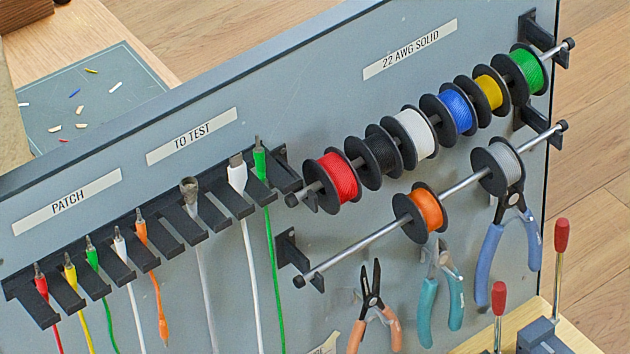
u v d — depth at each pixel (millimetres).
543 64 1467
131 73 2155
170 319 1437
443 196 1519
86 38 2215
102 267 1278
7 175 1227
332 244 1532
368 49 1396
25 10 2220
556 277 1708
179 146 1309
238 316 1501
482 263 1663
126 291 1374
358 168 1421
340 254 1469
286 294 1531
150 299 1402
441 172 1581
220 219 1312
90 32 2224
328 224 1509
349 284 1591
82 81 2146
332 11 1358
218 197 1330
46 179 1234
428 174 1569
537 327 1748
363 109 1441
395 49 1421
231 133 1343
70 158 1239
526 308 1844
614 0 3585
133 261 1281
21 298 1257
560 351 1742
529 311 1841
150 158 1295
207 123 1315
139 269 1276
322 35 1343
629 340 2888
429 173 1569
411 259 1638
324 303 1582
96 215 1294
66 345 1364
